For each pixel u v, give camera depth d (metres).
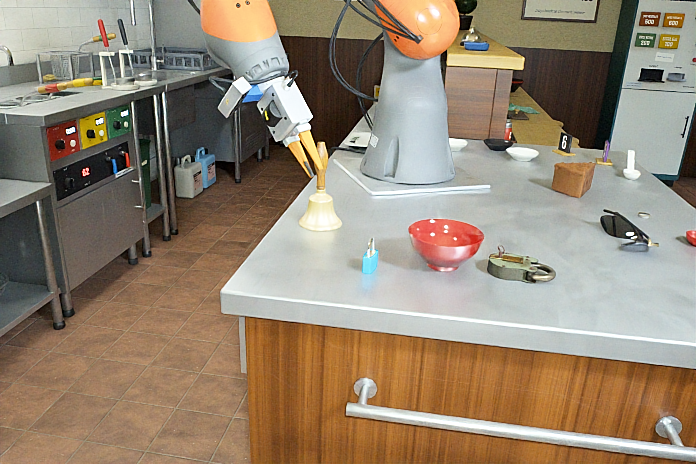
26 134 2.028
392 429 0.881
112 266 2.806
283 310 0.811
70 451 1.643
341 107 5.152
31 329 2.242
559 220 1.153
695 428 0.793
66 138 2.155
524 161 1.610
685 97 4.280
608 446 0.753
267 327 0.850
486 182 1.394
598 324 0.765
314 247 0.976
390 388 0.853
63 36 3.028
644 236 1.086
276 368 0.875
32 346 2.133
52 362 2.044
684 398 0.779
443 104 1.322
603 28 4.560
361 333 0.827
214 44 1.015
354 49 4.947
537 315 0.783
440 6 1.172
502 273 0.882
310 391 0.880
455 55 1.774
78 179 2.255
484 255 0.971
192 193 3.798
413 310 0.783
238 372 2.036
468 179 1.378
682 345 0.730
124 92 2.554
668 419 0.790
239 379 1.998
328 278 0.866
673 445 0.750
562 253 0.992
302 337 0.846
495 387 0.822
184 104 3.259
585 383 0.796
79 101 2.289
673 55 4.188
